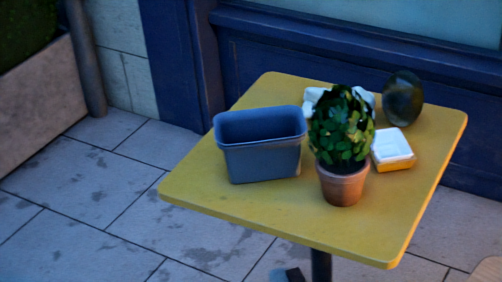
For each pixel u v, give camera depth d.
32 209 2.816
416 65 2.483
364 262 1.499
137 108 3.291
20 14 2.795
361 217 1.583
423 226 2.601
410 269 2.438
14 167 3.000
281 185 1.689
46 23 2.937
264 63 2.901
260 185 1.694
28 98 2.955
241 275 2.465
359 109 1.480
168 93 3.121
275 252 2.543
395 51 2.505
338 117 1.461
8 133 2.914
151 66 3.080
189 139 3.128
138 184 2.900
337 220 1.581
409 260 2.471
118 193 2.862
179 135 3.157
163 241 2.624
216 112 3.108
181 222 2.701
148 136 3.166
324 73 2.771
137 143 3.129
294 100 1.978
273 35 2.737
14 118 2.919
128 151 3.085
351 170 1.571
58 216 2.773
